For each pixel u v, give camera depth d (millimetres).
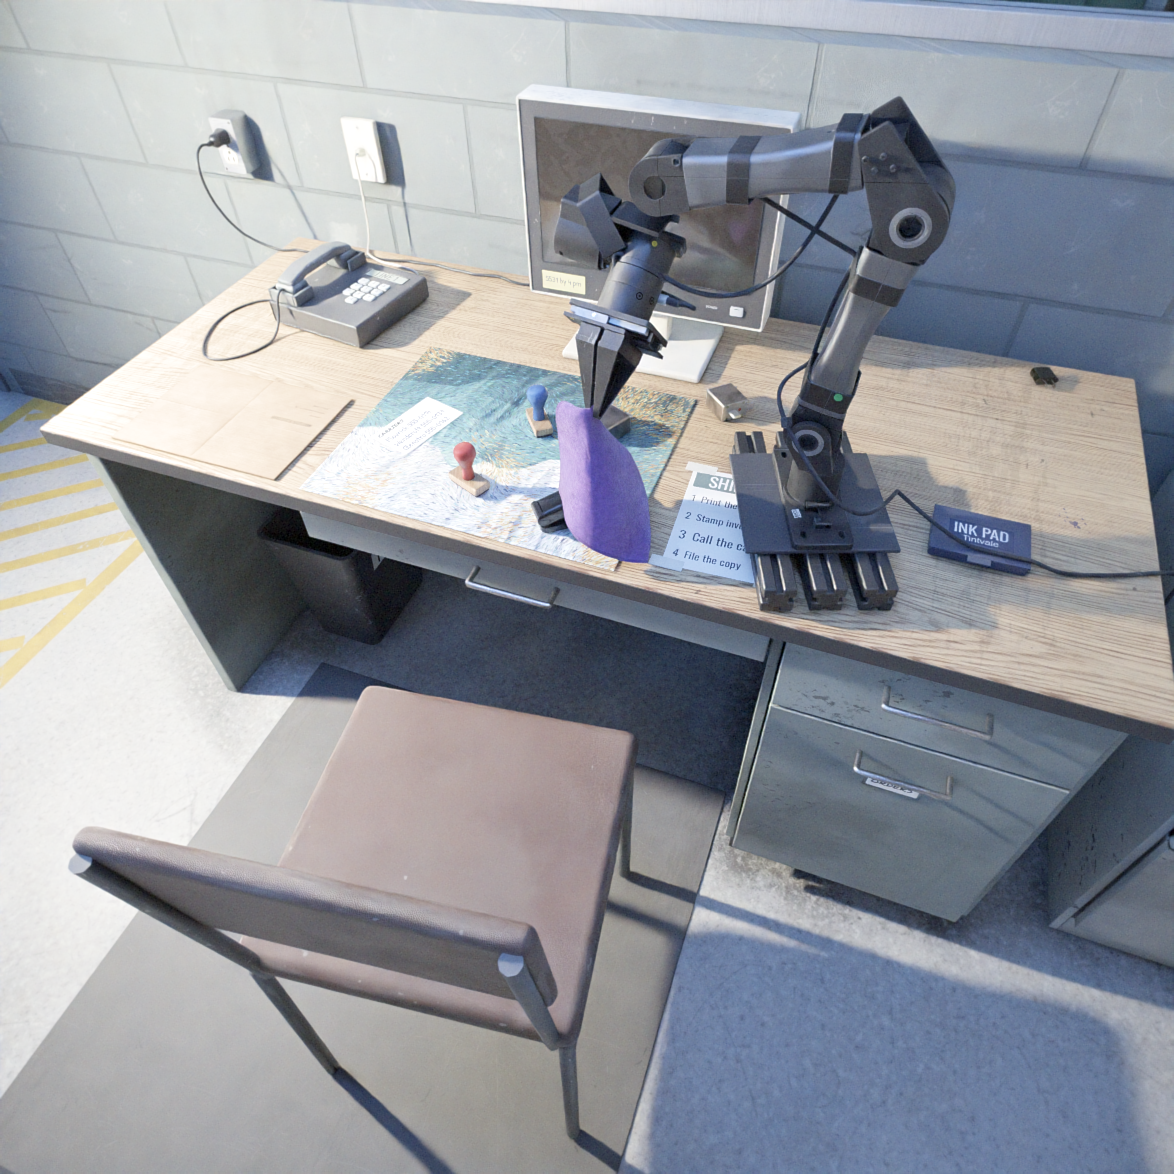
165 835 1594
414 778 1121
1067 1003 1366
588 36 1301
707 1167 1222
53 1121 1271
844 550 990
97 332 2273
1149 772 1229
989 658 934
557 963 954
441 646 1901
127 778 1680
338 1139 1249
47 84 1740
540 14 1329
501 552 1068
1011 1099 1275
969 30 1181
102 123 1761
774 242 1170
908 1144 1237
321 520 1184
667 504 1120
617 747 1149
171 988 1400
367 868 1035
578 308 890
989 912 1470
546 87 1174
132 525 1441
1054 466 1162
